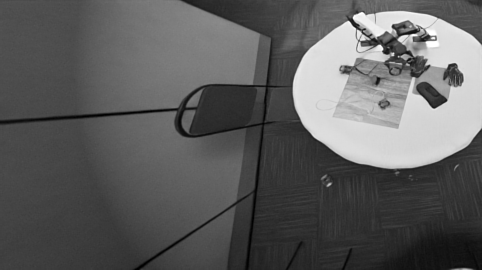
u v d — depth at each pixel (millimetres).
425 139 988
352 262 1332
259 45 1774
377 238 1384
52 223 646
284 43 1990
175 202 977
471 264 1335
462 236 1394
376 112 1037
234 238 1243
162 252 898
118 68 859
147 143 911
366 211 1445
